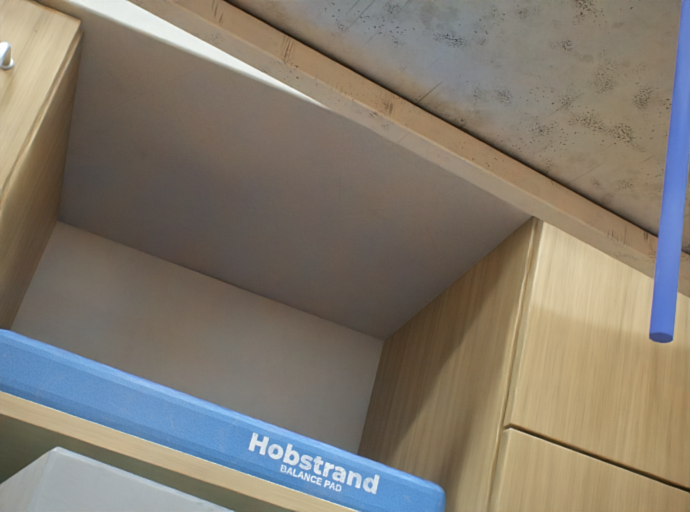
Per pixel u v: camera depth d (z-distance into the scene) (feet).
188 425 2.943
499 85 2.594
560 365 3.202
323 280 4.415
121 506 0.863
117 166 3.965
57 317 4.386
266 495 2.871
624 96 2.509
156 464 2.808
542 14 2.328
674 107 0.832
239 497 2.904
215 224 4.198
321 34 2.594
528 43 2.427
